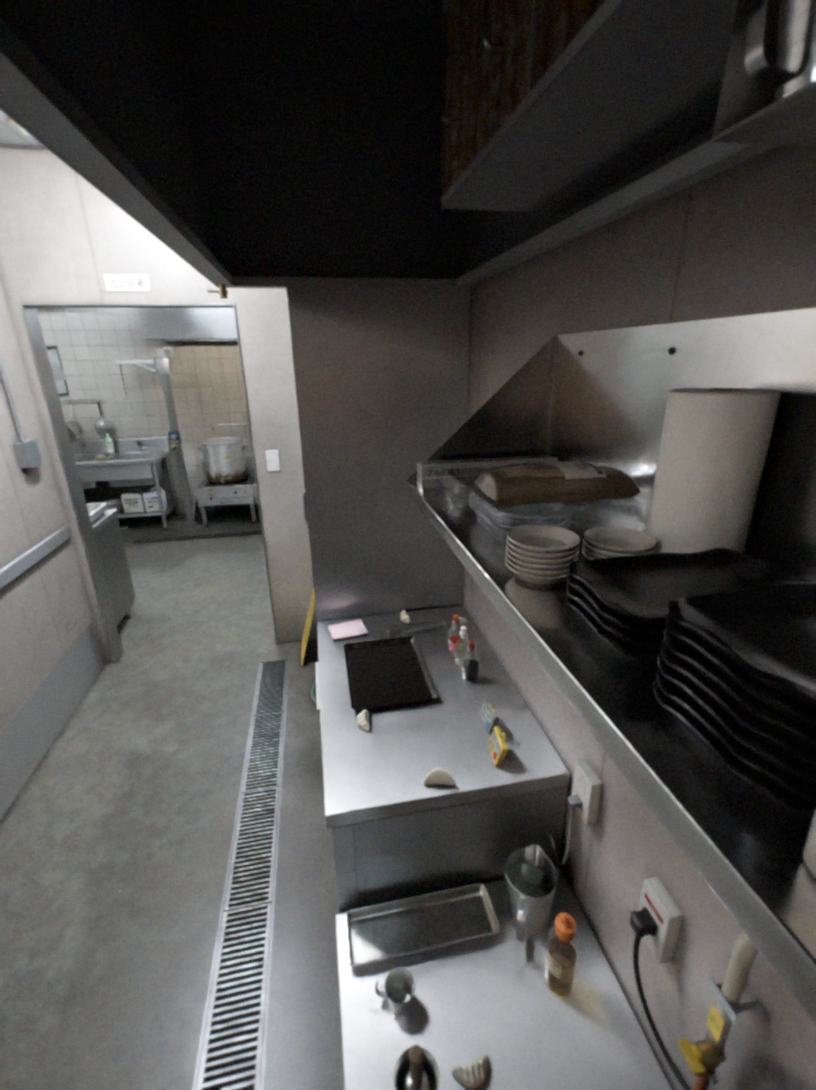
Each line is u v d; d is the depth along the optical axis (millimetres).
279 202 1545
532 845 1231
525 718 1402
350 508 1824
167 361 5183
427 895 1232
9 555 2243
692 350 728
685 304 737
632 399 870
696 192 701
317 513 1807
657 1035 916
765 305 611
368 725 1362
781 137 380
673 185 707
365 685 1550
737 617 371
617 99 584
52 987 1503
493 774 1216
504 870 1290
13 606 2242
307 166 1528
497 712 1427
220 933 1631
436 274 1698
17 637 2252
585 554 663
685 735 375
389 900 1246
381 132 1534
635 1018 1021
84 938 1627
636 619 428
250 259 1581
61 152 560
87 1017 1433
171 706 2703
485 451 1180
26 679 2293
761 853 286
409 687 1537
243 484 5580
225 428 5864
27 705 2283
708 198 682
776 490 613
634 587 505
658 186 724
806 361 565
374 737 1342
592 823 1114
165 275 2479
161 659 3132
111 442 5569
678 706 380
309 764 2296
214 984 1500
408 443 1784
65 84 586
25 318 2427
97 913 1699
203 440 5618
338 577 1908
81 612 2852
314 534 1832
